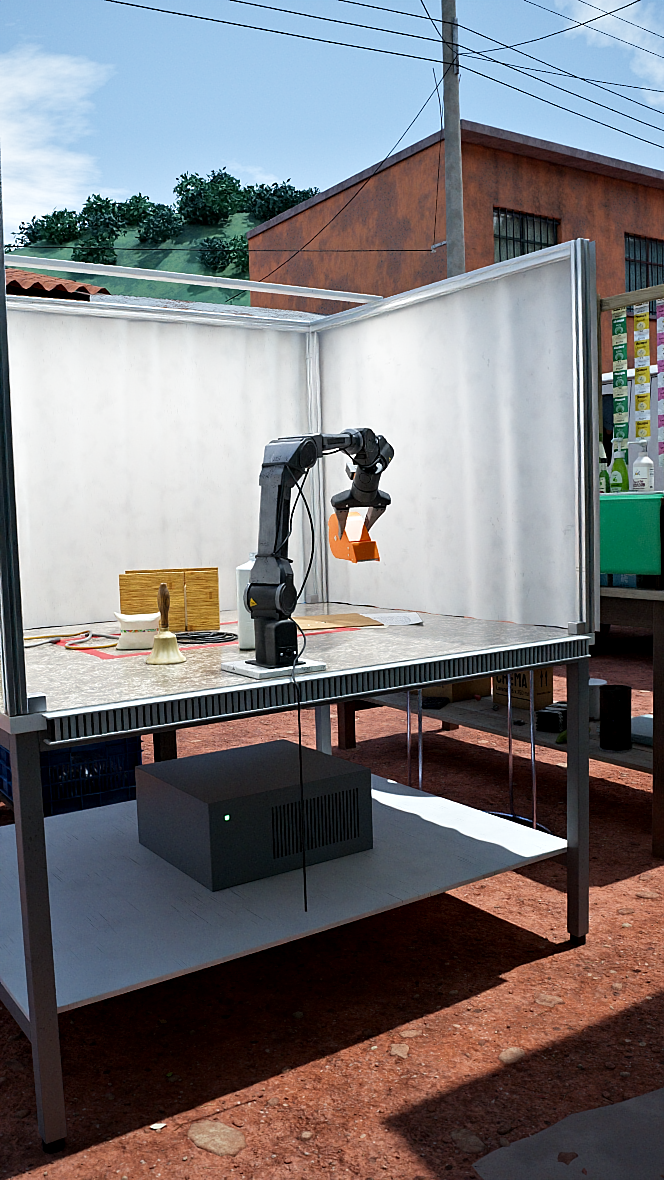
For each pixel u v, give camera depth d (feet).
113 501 8.996
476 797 11.320
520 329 7.719
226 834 6.821
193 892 6.790
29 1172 4.954
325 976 7.086
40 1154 5.113
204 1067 5.930
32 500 8.603
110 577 9.028
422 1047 6.092
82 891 6.854
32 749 4.954
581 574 7.232
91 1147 5.163
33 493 8.607
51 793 9.616
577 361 7.095
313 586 10.329
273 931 6.119
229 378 9.592
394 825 8.099
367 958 7.340
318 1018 6.483
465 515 8.449
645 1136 5.088
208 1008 6.675
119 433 8.981
